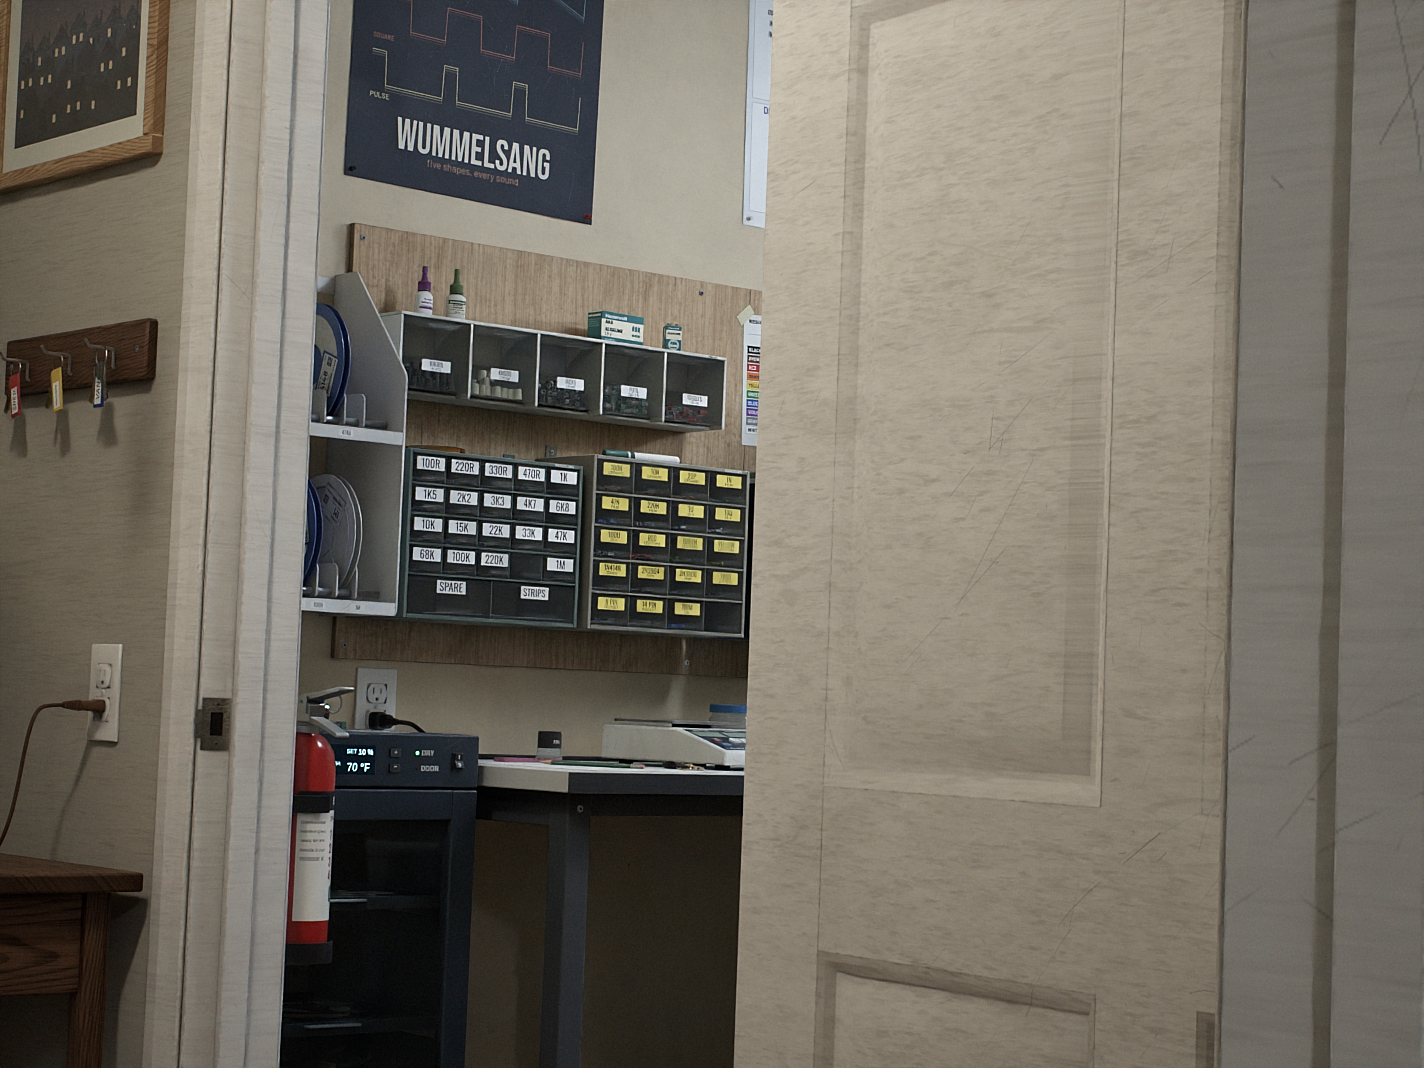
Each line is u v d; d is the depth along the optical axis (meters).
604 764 3.868
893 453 2.172
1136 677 1.924
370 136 4.110
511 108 4.279
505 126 4.271
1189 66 1.922
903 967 2.117
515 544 4.154
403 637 4.113
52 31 3.465
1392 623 0.802
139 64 3.286
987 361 2.085
